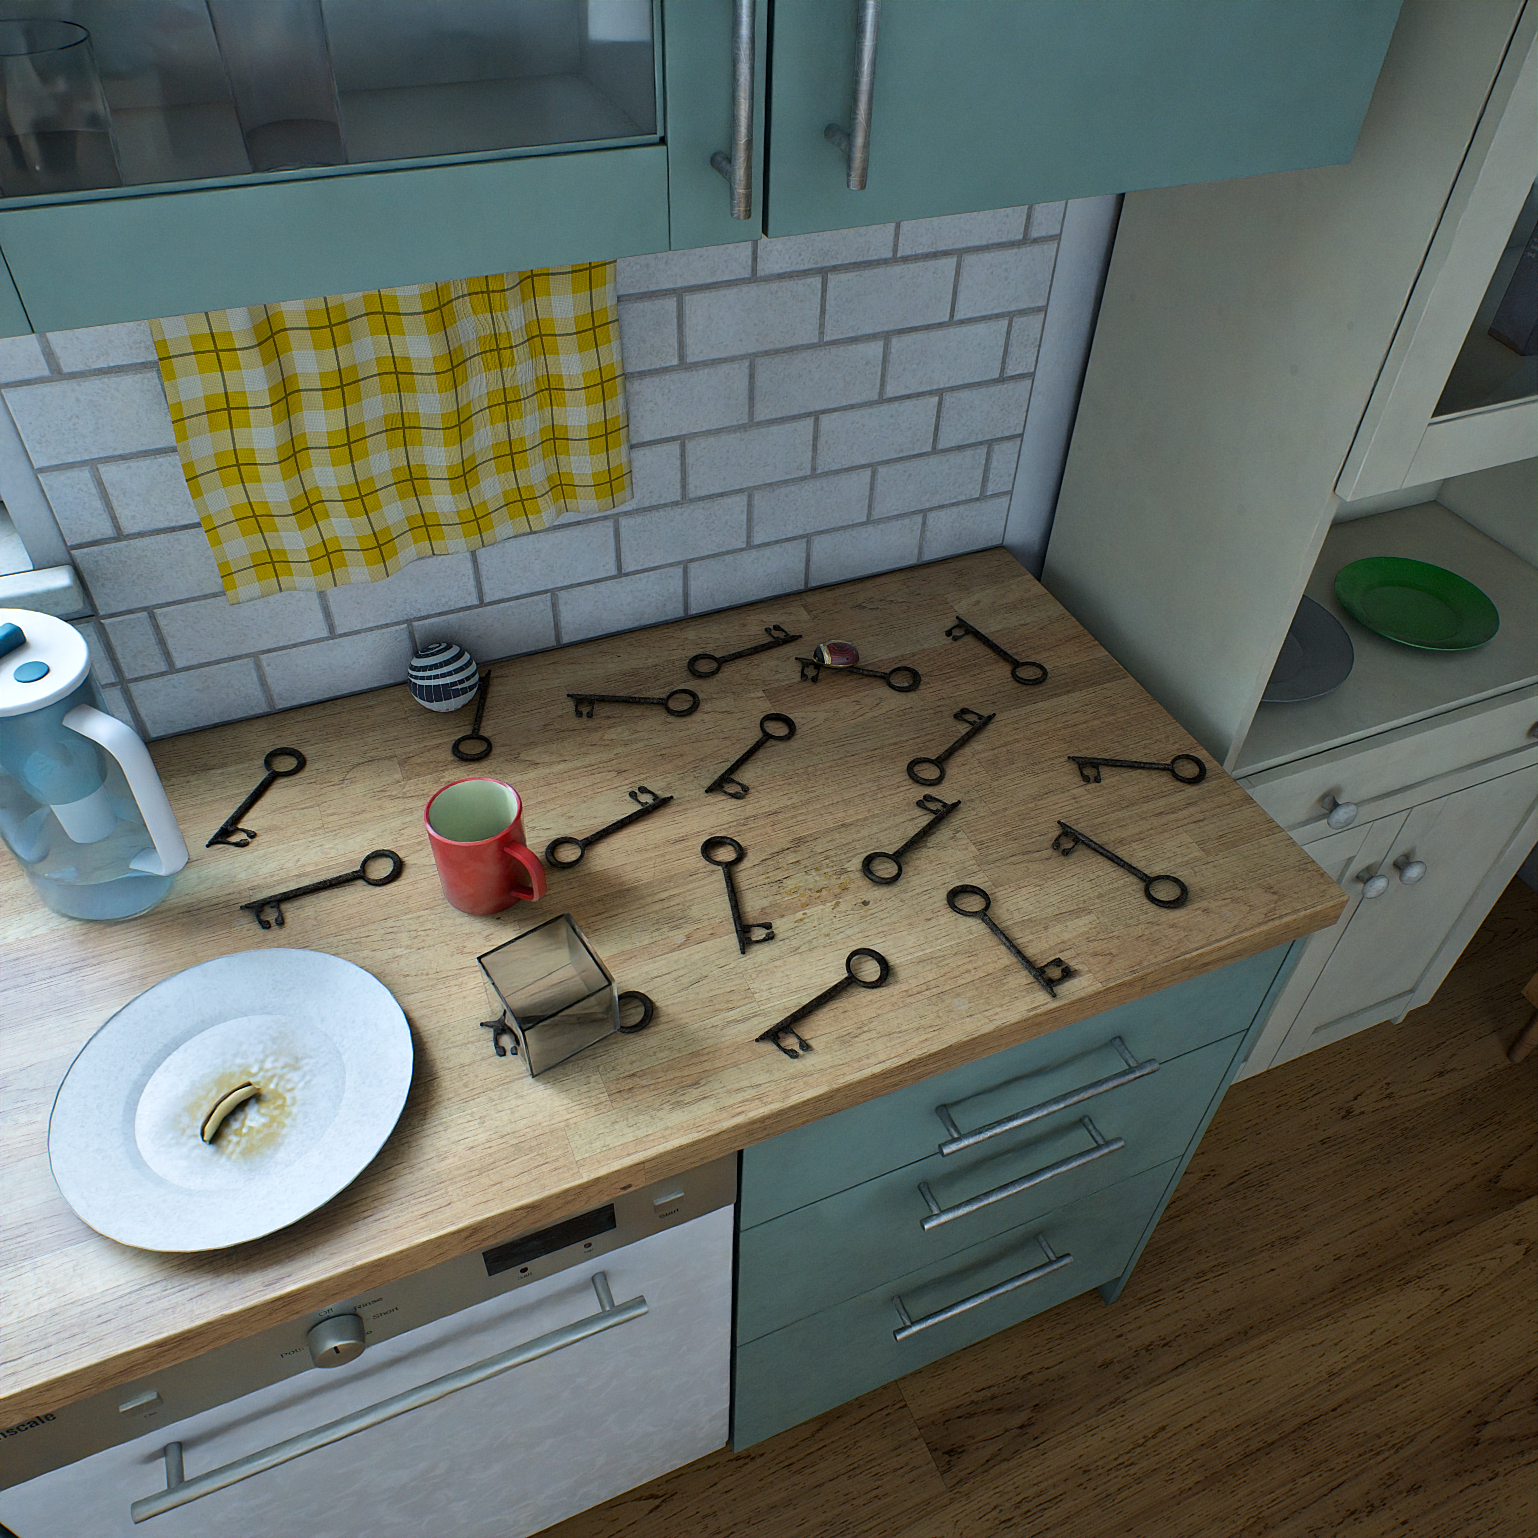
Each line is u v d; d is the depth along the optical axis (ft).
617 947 3.505
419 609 4.122
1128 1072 3.750
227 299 2.238
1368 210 3.284
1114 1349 5.685
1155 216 4.021
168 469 3.491
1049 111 2.655
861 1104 3.443
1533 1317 5.863
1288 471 3.777
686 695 4.309
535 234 2.385
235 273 2.215
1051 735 4.227
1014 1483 5.265
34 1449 2.850
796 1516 5.145
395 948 3.475
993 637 4.613
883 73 2.456
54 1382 2.633
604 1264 3.441
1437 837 5.491
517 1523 4.500
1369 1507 5.248
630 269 3.658
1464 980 7.300
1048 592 4.835
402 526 3.642
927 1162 3.887
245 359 3.135
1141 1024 3.866
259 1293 2.770
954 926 3.605
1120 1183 4.764
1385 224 3.247
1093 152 2.764
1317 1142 6.492
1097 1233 5.051
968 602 4.768
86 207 2.059
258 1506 3.545
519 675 4.355
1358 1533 5.176
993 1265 4.784
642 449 4.074
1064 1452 5.361
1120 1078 3.736
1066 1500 5.225
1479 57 2.903
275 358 3.189
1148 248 4.089
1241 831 3.928
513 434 3.614
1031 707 4.330
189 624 3.822
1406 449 3.557
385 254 2.298
